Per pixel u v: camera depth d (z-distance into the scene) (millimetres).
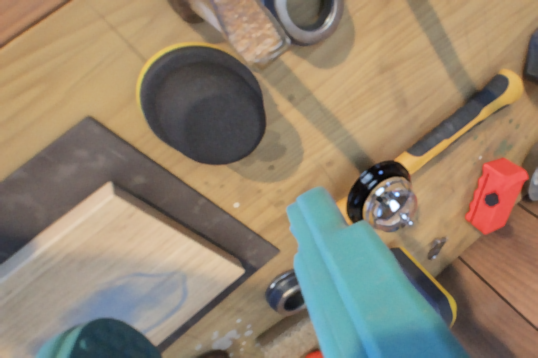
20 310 240
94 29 199
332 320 52
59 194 232
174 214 287
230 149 232
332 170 367
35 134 210
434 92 390
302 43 254
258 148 303
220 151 229
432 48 353
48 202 230
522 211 698
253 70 103
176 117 204
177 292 310
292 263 413
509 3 380
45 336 261
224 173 297
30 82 196
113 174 244
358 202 352
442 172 489
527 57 446
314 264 64
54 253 233
